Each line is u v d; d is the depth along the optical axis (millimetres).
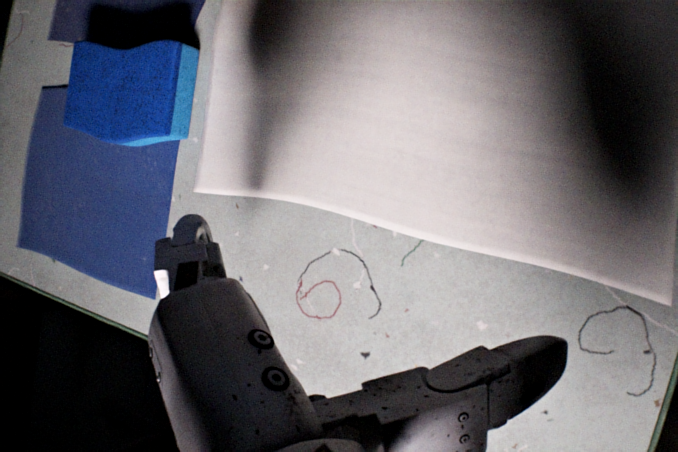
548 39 301
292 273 360
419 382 179
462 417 170
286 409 153
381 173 337
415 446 170
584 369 293
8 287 1555
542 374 191
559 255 299
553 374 196
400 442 168
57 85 443
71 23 438
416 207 329
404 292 332
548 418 300
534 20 304
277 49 365
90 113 391
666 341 277
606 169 290
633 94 284
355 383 343
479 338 315
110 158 418
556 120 300
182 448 154
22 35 462
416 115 329
